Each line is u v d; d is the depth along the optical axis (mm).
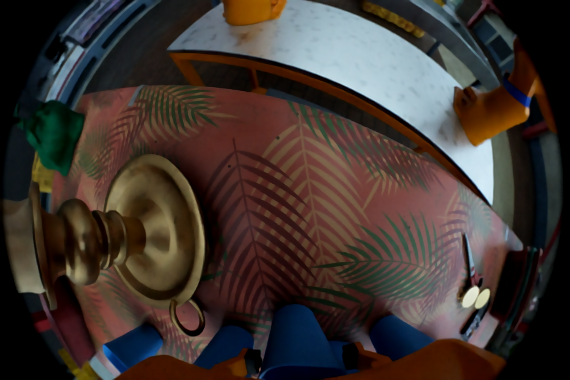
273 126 186
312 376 91
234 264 172
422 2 428
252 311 166
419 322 156
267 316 165
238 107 190
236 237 175
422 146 293
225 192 179
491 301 140
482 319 135
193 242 142
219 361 93
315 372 95
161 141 187
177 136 187
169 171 148
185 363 56
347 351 80
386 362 53
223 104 191
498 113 126
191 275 138
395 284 166
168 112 192
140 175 163
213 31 290
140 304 164
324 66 270
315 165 181
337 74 268
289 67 279
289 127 186
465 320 145
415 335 99
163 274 154
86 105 209
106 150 190
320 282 169
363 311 163
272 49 276
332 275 169
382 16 1260
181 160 184
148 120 192
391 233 173
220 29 290
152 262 148
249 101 190
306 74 281
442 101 266
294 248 173
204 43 285
